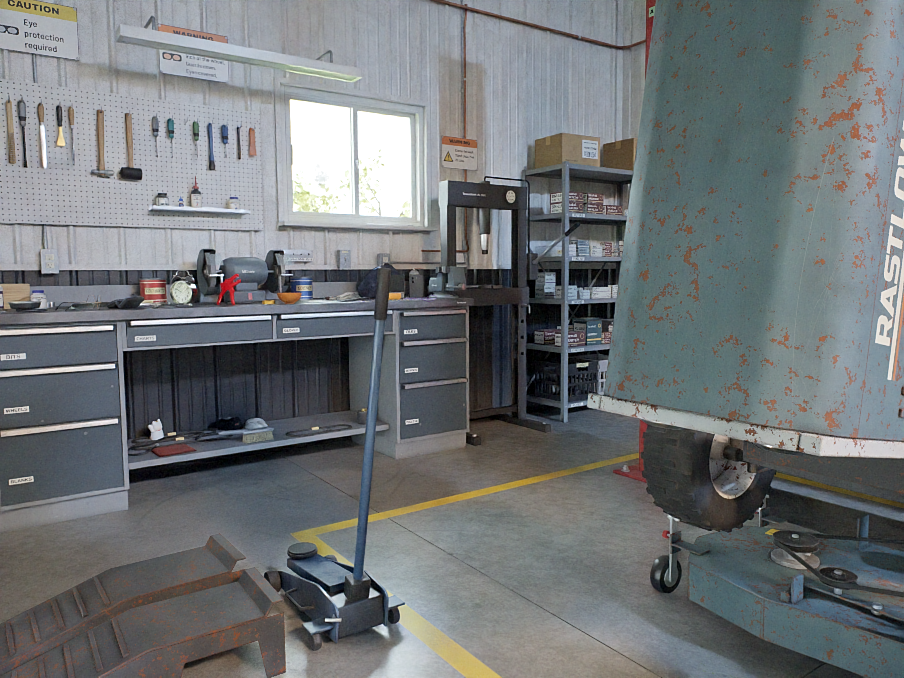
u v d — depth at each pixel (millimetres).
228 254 3828
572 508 3018
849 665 1652
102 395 2937
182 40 3193
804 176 902
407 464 3743
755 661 1819
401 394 3796
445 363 3952
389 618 2030
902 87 907
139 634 1660
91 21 3370
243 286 3618
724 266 973
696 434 1577
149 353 3626
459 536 2706
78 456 2900
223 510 3031
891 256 922
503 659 1838
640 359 1075
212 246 3757
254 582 1872
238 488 3344
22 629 1820
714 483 1726
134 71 3495
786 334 898
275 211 3965
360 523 1873
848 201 879
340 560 2486
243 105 3820
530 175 5003
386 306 1719
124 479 3010
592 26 5285
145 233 3576
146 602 1875
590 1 5274
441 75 4549
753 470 1637
